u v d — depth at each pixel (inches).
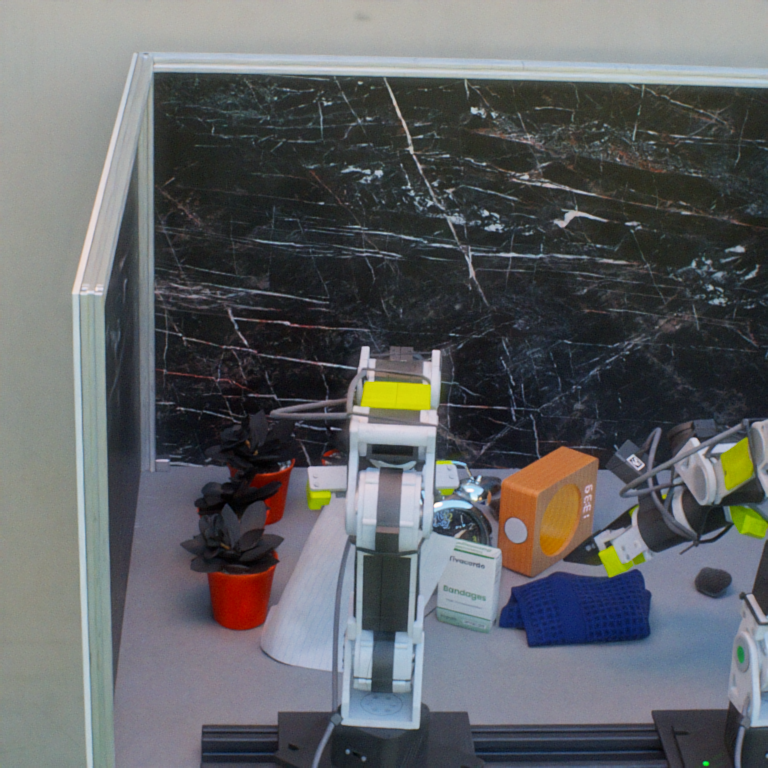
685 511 81.94
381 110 97.98
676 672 87.17
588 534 98.50
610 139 99.32
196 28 100.30
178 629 89.05
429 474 69.60
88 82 101.06
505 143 99.07
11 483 109.95
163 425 104.11
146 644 87.68
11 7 99.22
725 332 103.99
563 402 105.04
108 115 101.84
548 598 90.09
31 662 114.68
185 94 97.01
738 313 103.60
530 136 99.00
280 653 86.62
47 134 102.03
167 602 91.33
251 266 100.86
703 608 92.74
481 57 101.85
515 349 103.63
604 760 80.26
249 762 79.27
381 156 98.94
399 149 98.85
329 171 99.09
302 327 102.38
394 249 100.98
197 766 78.86
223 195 99.24
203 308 101.61
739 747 74.86
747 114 99.22
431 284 101.87
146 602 91.24
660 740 79.65
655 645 89.35
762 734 75.74
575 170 99.87
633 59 102.37
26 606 113.16
